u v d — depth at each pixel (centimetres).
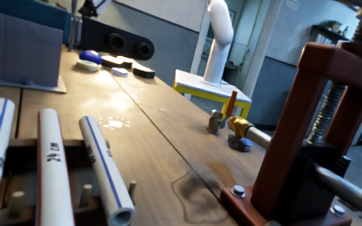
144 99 68.7
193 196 32.1
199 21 299.9
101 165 24.4
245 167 45.4
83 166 31.8
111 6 246.7
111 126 45.4
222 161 44.9
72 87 60.3
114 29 60.5
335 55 24.5
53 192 19.3
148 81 93.7
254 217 29.1
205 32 308.8
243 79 606.8
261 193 30.2
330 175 29.7
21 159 27.9
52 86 55.6
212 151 47.9
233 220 30.0
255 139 39.2
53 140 26.1
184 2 282.3
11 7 48.8
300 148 28.9
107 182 22.2
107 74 84.3
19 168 28.2
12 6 48.8
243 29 621.9
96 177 23.7
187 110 71.0
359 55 27.7
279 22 369.2
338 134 34.6
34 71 53.1
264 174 30.0
